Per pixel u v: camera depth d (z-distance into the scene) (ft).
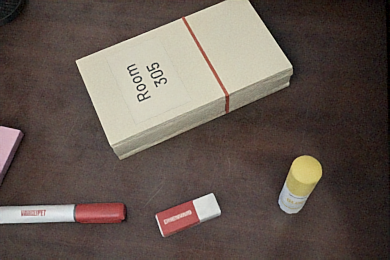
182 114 1.504
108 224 1.484
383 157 1.538
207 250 1.432
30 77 1.749
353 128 1.590
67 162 1.587
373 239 1.422
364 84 1.664
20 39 1.831
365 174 1.515
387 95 1.641
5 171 1.574
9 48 1.814
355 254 1.405
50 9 1.891
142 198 1.517
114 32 1.823
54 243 1.465
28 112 1.682
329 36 1.764
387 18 1.801
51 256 1.448
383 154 1.543
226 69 1.568
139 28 1.825
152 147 1.596
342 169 1.527
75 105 1.685
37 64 1.773
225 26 1.648
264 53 1.589
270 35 1.621
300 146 1.570
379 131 1.580
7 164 1.577
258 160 1.555
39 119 1.667
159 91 1.542
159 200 1.511
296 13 1.820
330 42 1.751
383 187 1.493
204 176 1.540
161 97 1.531
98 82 1.570
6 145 1.590
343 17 1.800
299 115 1.622
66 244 1.462
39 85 1.731
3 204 1.531
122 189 1.534
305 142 1.576
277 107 1.640
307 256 1.410
